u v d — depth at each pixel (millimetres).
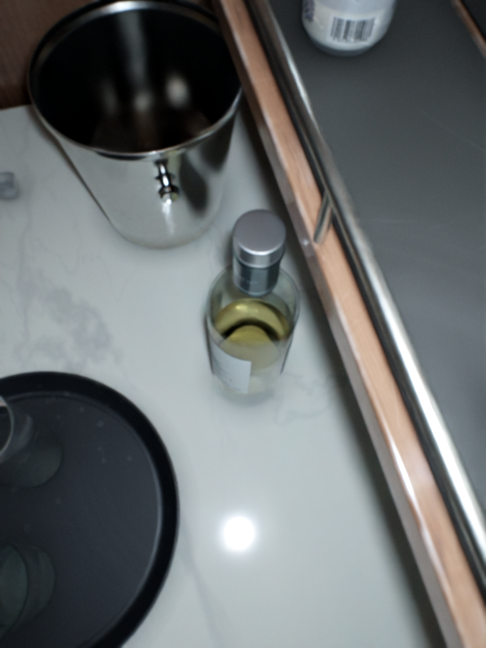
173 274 648
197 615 511
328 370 604
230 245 664
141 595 511
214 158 521
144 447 566
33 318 624
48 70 518
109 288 639
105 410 580
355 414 586
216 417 583
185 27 547
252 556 531
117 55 574
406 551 534
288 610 514
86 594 512
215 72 564
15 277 643
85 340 614
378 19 295
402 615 513
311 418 584
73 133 578
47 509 541
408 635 507
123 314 627
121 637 486
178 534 538
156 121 659
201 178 533
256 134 729
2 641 497
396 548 535
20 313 626
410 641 505
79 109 581
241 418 583
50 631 500
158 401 589
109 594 513
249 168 708
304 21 311
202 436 575
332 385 598
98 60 567
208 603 515
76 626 502
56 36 517
